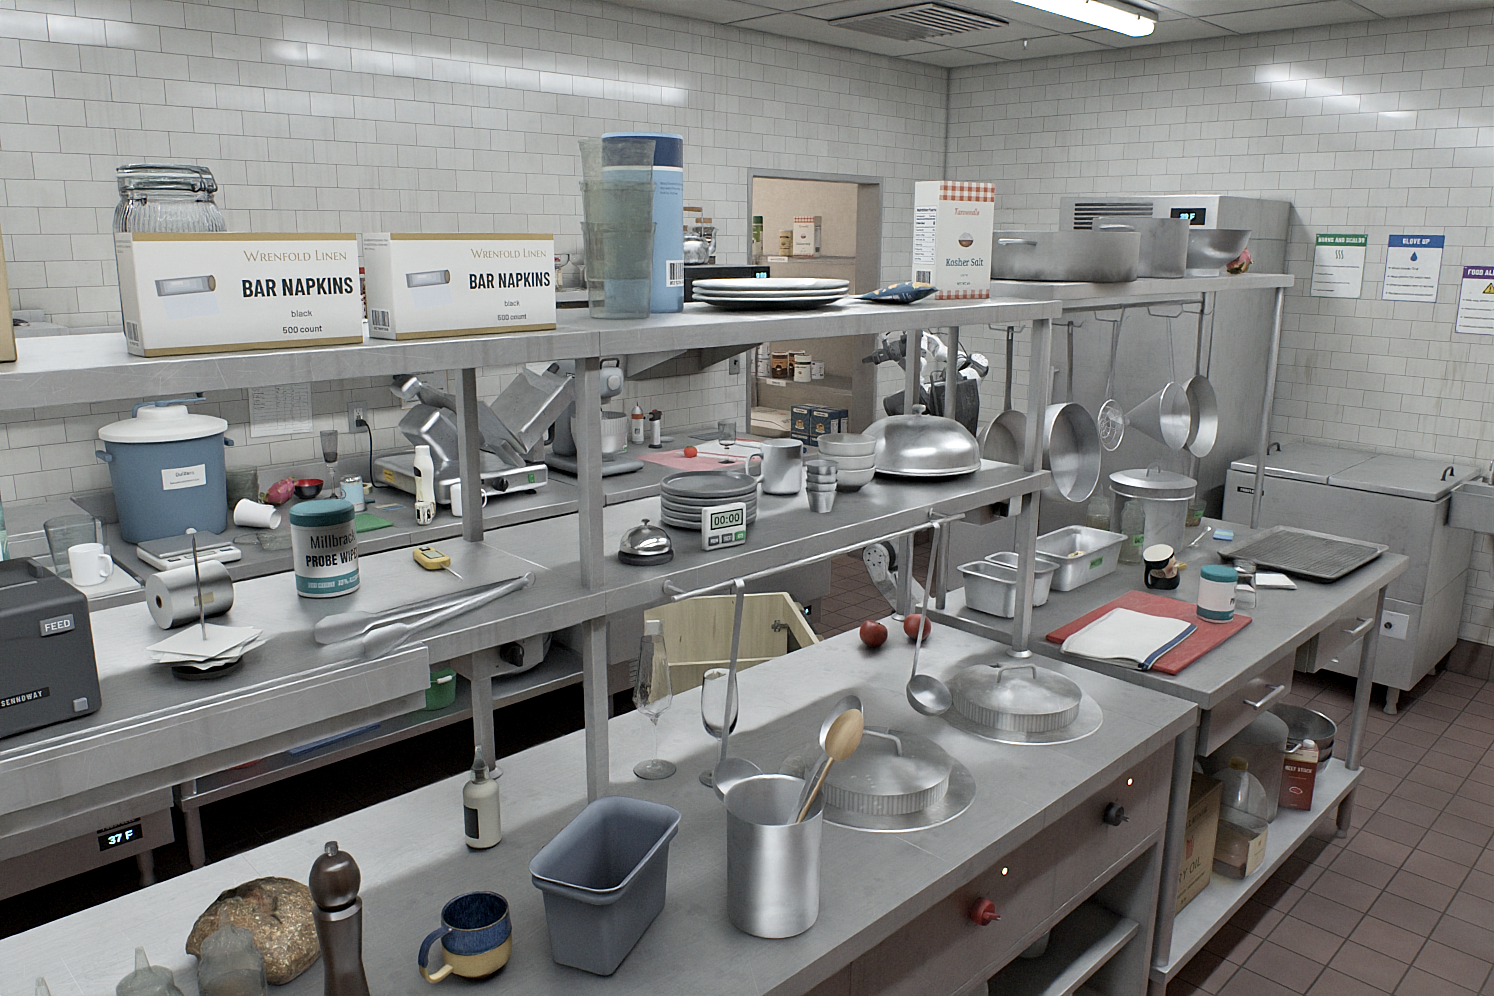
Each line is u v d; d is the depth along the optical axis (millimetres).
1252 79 4872
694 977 1336
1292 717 3329
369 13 3731
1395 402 4650
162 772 1117
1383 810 3499
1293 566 3025
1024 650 2385
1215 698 2204
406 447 4104
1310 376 4888
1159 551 2814
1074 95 5504
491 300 1351
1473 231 4343
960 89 5980
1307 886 3083
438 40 3924
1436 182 4411
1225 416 4692
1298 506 4320
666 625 3717
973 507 2116
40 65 3084
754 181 7217
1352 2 4155
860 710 1492
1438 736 4028
